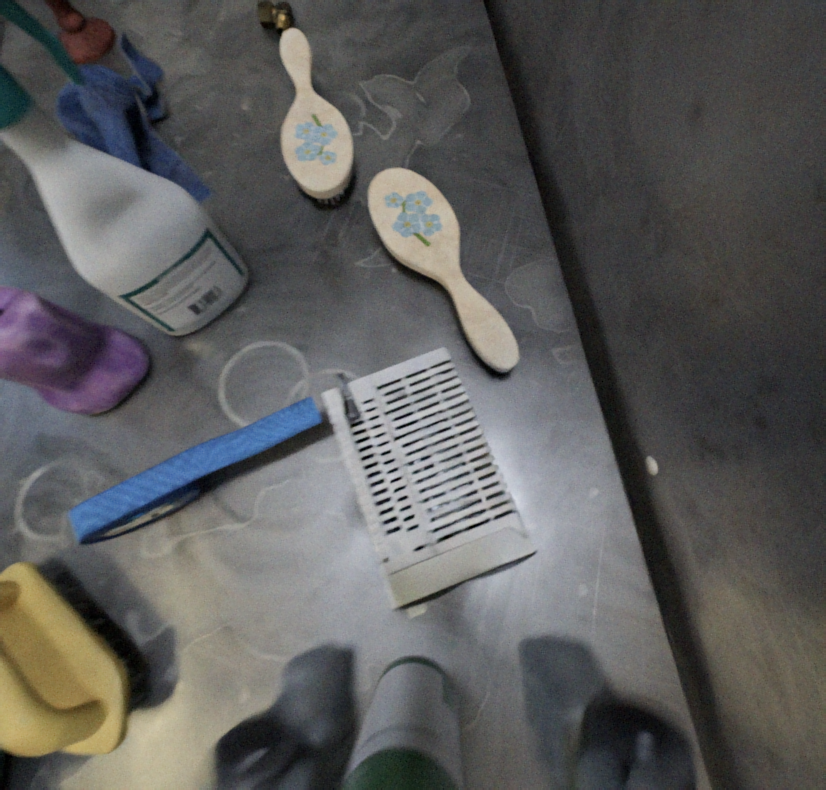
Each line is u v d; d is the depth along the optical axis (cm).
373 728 22.2
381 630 32.4
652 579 34.5
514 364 34.3
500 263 41.0
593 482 34.5
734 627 25.3
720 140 20.7
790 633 21.2
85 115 45.0
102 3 56.7
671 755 5.2
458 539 19.7
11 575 32.1
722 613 26.2
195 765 30.7
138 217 29.4
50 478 37.8
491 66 48.5
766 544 21.8
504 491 20.8
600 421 35.9
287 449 37.1
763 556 22.2
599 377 38.4
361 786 17.3
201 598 34.0
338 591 33.4
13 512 37.2
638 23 25.5
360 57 50.4
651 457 31.6
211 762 5.5
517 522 19.7
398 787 16.7
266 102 49.3
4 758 31.4
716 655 27.5
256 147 47.4
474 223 42.5
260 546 34.9
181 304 36.8
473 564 19.4
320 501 35.6
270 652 32.5
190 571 34.7
